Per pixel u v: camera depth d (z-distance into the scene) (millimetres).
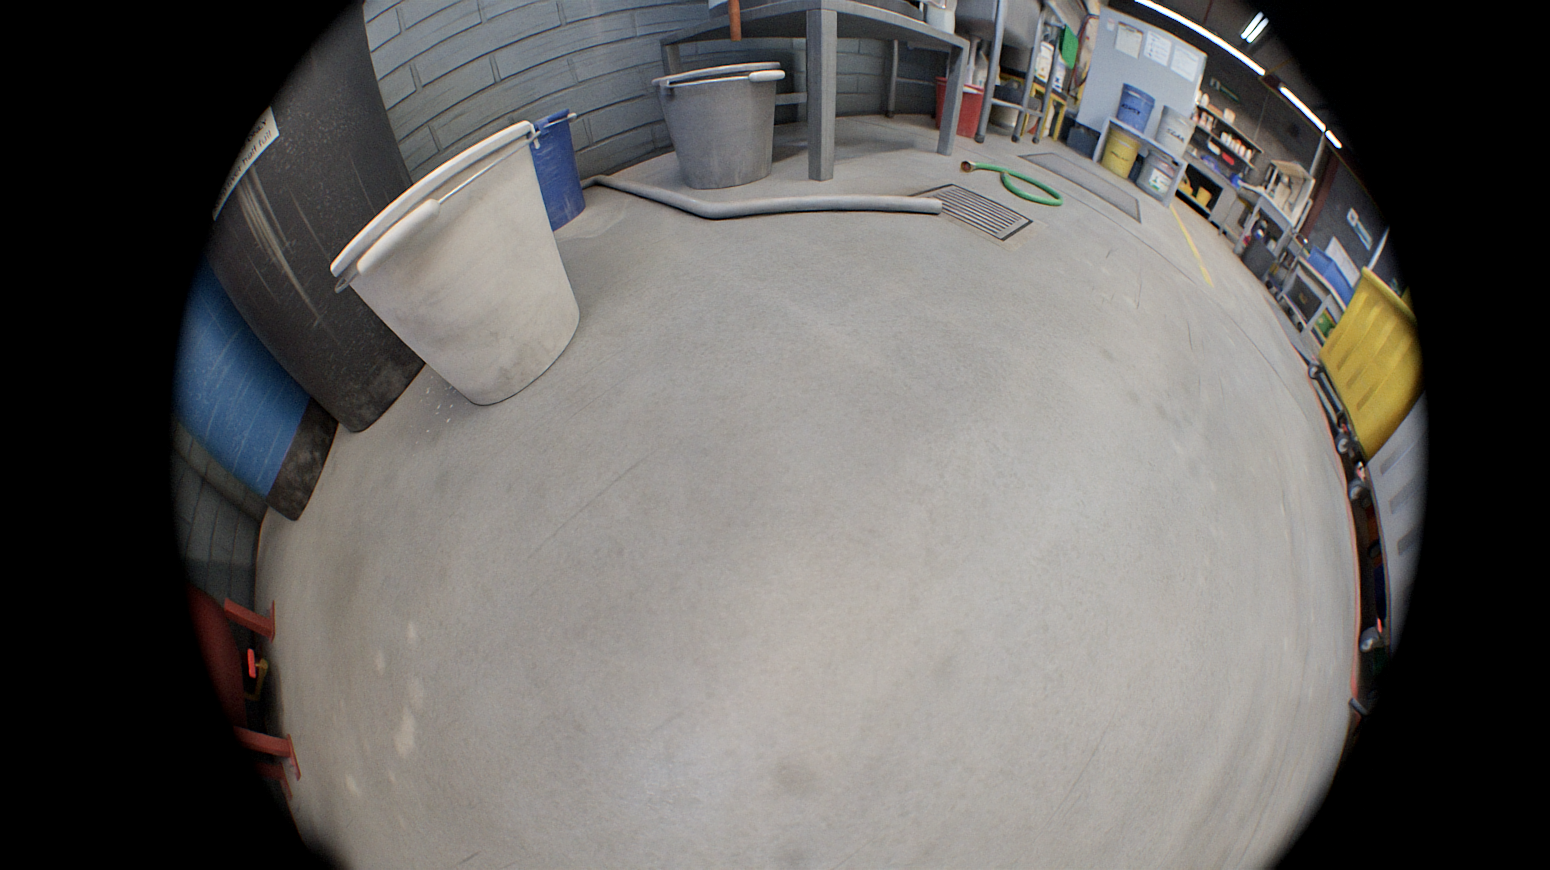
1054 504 257
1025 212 598
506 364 299
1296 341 590
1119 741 145
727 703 194
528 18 252
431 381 367
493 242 211
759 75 403
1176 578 206
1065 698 176
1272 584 162
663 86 402
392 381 333
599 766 162
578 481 277
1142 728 144
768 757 175
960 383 324
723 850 135
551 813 132
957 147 926
